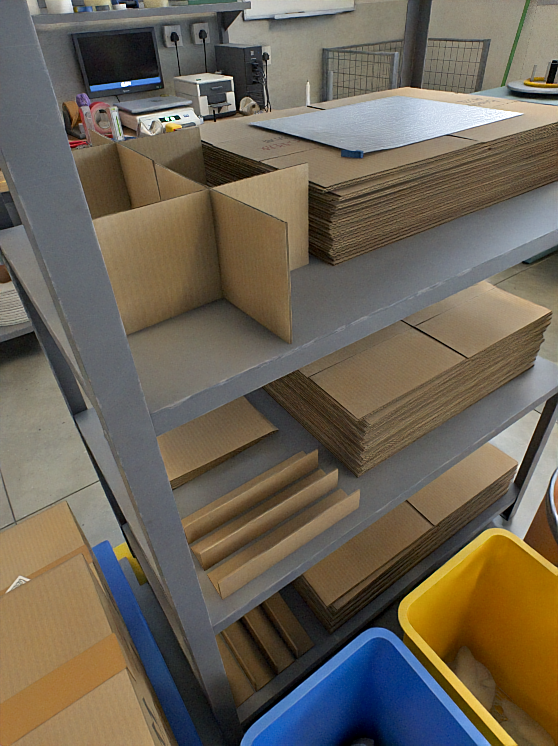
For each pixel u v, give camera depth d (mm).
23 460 1715
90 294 342
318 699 765
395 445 919
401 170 637
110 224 469
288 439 986
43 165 287
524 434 1699
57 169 292
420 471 905
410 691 777
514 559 917
